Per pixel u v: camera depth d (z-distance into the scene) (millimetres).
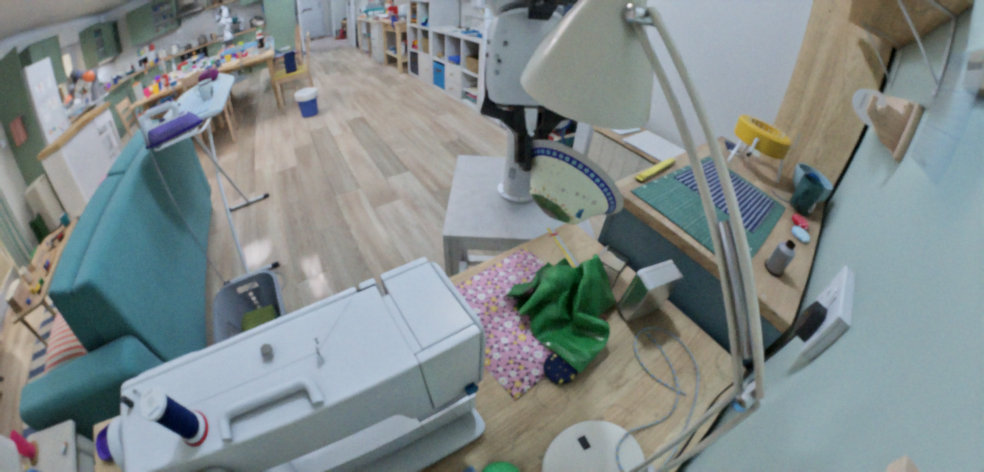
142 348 550
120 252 568
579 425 431
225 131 2836
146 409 108
